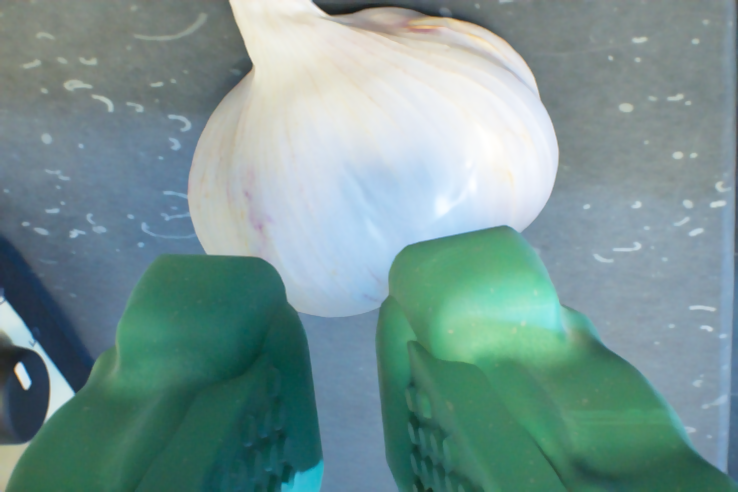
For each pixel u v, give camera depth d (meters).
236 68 0.229
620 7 0.200
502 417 0.110
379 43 0.184
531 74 0.196
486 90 0.180
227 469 0.111
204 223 0.194
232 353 0.118
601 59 0.211
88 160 0.261
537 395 0.112
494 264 0.121
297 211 0.177
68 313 0.318
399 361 0.124
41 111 0.250
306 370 0.128
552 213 0.248
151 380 0.120
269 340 0.123
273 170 0.178
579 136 0.228
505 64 0.190
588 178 0.237
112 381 0.122
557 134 0.228
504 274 0.120
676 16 0.199
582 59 0.211
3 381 0.266
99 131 0.252
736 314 1.828
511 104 0.181
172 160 0.256
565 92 0.219
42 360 0.281
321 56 0.182
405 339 0.123
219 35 0.223
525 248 0.124
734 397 2.023
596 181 0.237
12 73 0.242
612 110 0.220
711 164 0.227
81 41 0.230
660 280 0.260
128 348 0.120
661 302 0.267
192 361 0.119
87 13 0.224
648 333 0.277
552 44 0.210
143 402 0.119
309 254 0.179
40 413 0.280
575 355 0.120
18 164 0.267
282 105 0.180
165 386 0.119
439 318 0.117
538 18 0.205
